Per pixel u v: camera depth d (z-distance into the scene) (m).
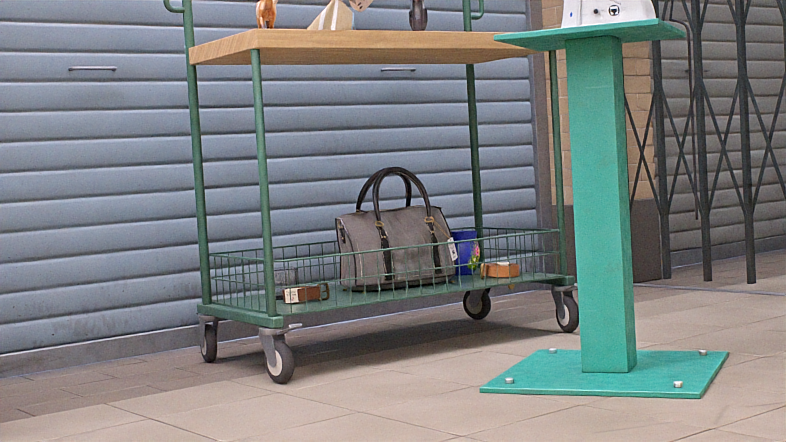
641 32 2.347
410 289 2.909
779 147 4.945
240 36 2.581
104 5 3.022
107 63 3.028
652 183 3.885
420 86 3.693
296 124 3.398
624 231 2.414
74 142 2.975
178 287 3.158
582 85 2.392
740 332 2.893
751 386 2.257
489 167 3.887
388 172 2.957
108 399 2.512
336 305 2.651
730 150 4.726
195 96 2.855
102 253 3.029
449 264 2.997
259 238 3.325
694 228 4.579
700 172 3.729
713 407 2.097
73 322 2.972
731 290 3.682
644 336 2.921
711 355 2.540
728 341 2.774
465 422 2.094
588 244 2.411
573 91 2.400
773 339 2.765
